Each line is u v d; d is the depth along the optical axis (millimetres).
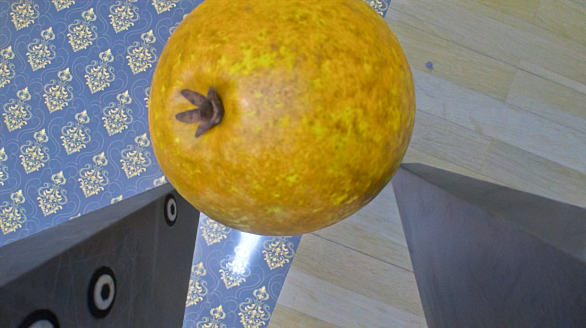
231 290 328
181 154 69
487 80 332
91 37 334
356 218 330
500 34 333
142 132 332
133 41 334
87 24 334
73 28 334
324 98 64
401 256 329
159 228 82
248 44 64
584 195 329
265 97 62
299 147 64
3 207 331
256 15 67
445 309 73
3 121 333
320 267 329
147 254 75
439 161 331
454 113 332
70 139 332
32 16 335
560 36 333
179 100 69
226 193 70
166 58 73
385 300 328
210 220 330
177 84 68
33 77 334
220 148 65
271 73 62
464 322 63
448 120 332
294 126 63
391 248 329
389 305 328
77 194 331
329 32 67
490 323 54
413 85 84
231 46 64
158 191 92
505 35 333
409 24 334
